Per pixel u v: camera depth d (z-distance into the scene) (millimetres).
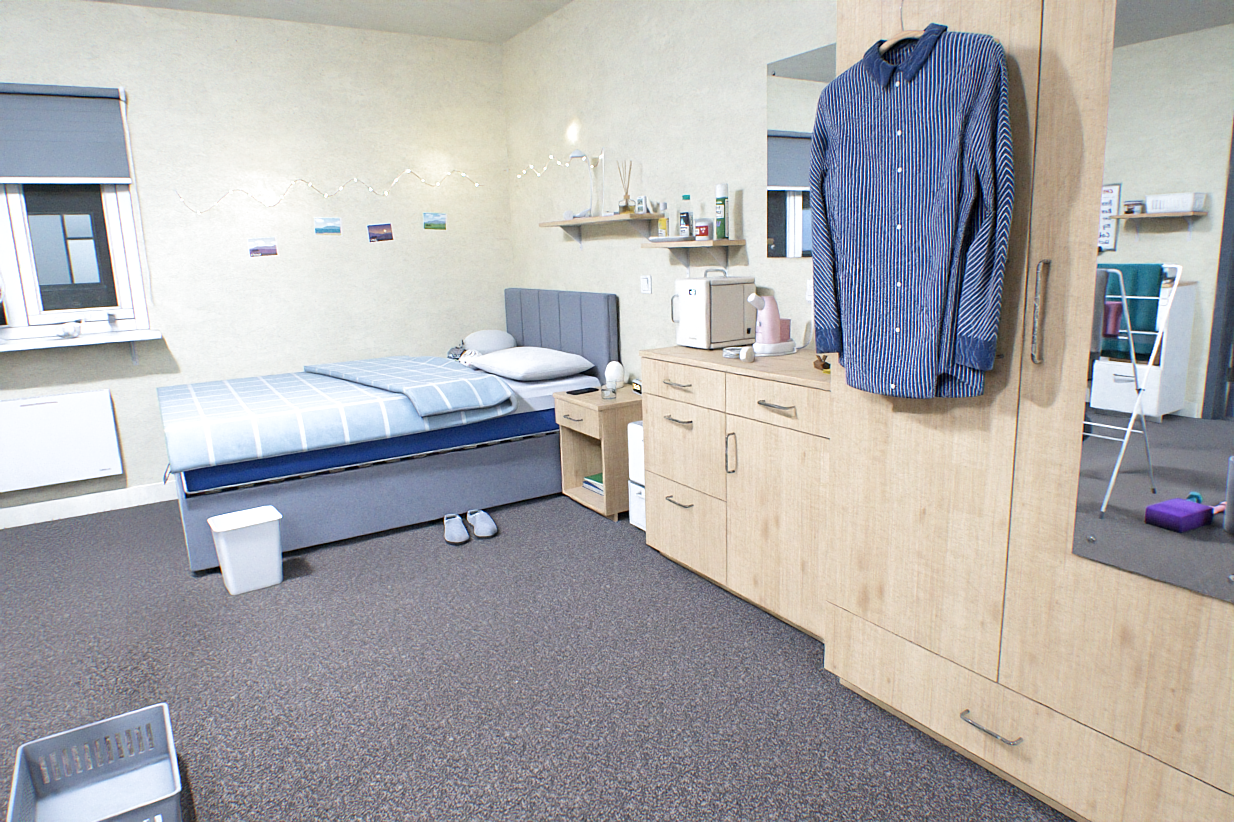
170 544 3386
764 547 2453
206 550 3013
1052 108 1394
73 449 3695
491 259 4804
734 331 2870
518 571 2987
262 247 4099
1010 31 1439
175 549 3325
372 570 3040
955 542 1696
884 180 1628
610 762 1853
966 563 1679
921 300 1589
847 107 1684
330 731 2007
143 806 1544
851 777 1768
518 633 2500
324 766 1868
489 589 2835
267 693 2193
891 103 1586
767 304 2676
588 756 1878
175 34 3743
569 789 1763
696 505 2739
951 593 1722
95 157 3632
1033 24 1401
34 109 3484
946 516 1707
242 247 4048
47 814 1712
